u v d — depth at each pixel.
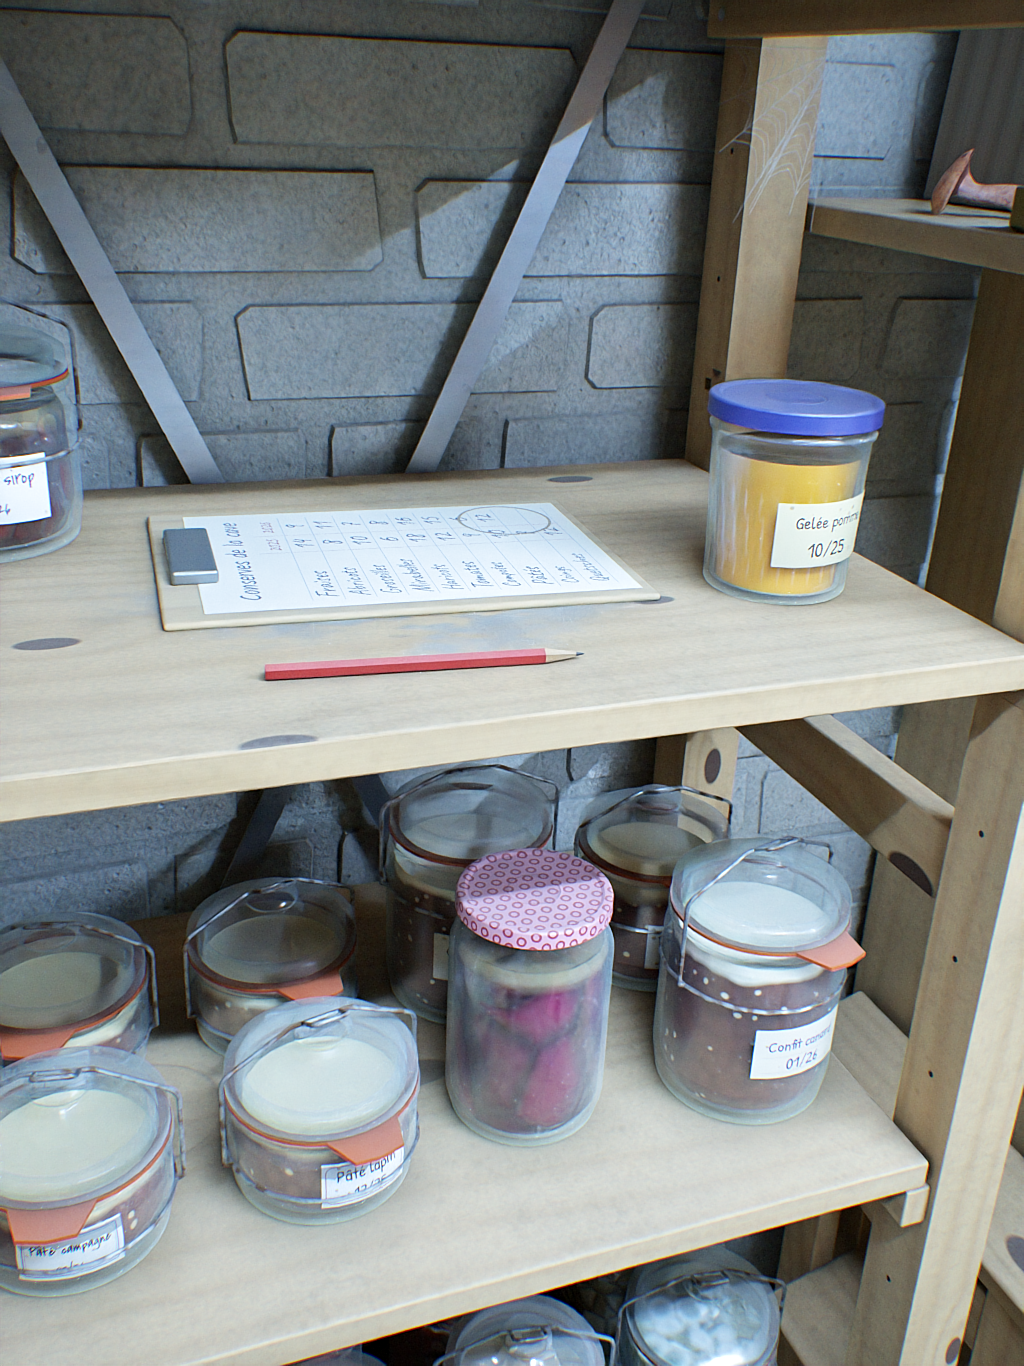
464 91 0.785
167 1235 0.659
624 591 0.647
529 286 0.849
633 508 0.793
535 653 0.566
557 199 0.829
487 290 0.821
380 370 0.833
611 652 0.585
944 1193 0.735
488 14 0.776
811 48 0.787
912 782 0.756
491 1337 0.806
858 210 0.786
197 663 0.554
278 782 0.495
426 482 0.826
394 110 0.775
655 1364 0.834
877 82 0.874
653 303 0.882
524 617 0.620
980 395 0.956
